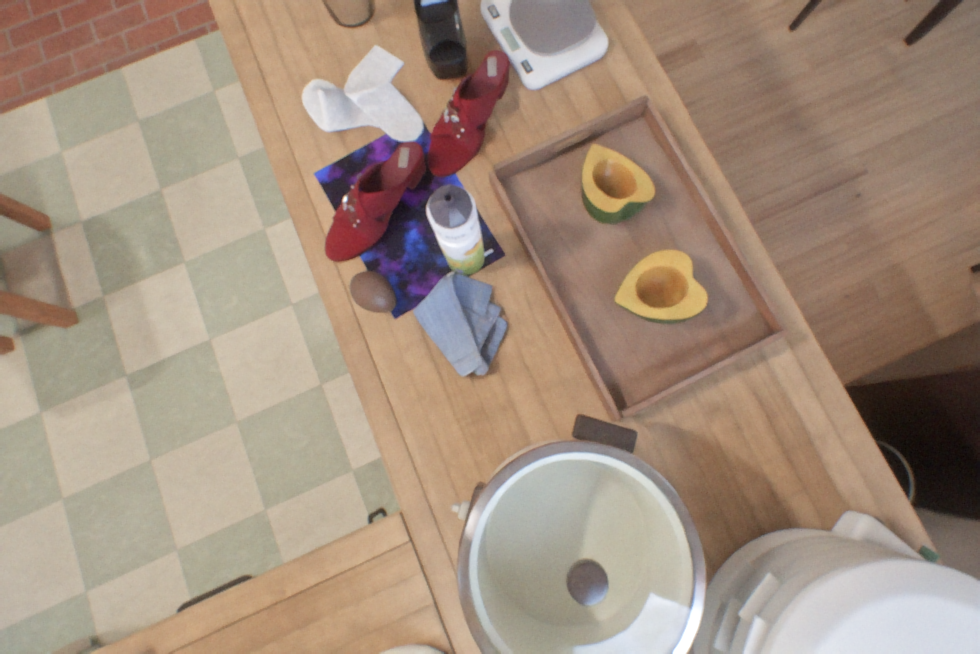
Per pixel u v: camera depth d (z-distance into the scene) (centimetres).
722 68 190.5
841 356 169.3
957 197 179.1
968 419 116.0
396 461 76.7
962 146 182.8
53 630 157.6
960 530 125.1
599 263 81.3
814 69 189.7
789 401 77.3
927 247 175.9
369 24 91.3
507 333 80.1
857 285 173.8
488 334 79.6
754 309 79.4
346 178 85.6
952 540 122.5
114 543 162.2
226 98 191.9
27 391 172.0
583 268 81.2
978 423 113.9
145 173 186.6
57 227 183.2
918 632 50.6
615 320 79.5
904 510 74.0
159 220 183.0
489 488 56.1
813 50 191.3
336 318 81.1
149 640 72.6
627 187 80.7
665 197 83.2
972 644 50.3
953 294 172.6
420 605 72.8
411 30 90.9
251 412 169.3
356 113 87.5
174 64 195.1
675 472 75.6
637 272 76.9
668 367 77.9
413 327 80.5
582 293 80.4
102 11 200.3
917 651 50.1
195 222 182.6
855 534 67.6
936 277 173.8
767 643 53.1
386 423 77.8
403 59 89.8
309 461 165.9
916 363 139.1
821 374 78.0
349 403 169.3
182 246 180.9
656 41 193.2
